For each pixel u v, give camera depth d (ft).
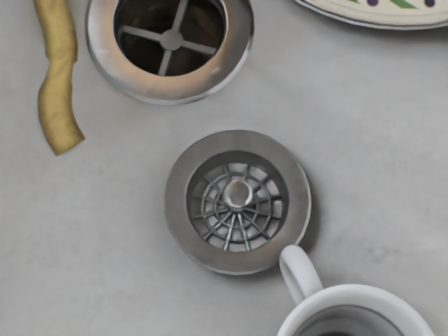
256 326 1.126
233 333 1.123
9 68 1.229
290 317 0.946
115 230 1.162
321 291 0.956
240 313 1.131
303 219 1.115
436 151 1.197
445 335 1.124
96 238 1.158
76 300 1.134
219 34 1.330
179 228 1.111
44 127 1.200
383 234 1.163
